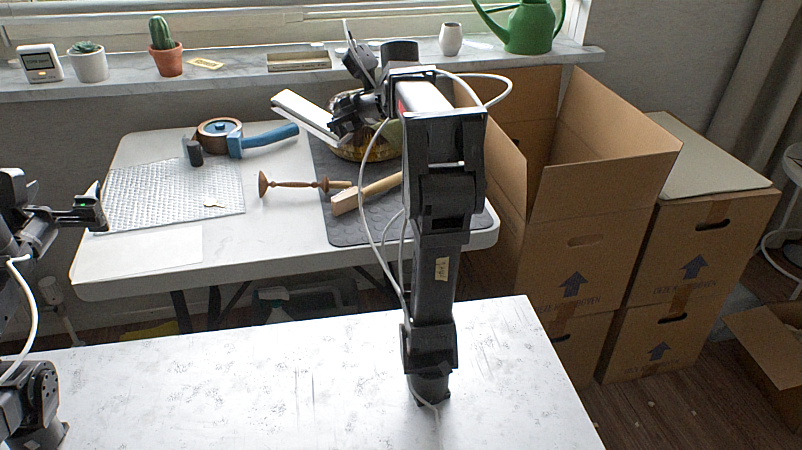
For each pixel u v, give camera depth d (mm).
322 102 1542
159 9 1370
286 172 1245
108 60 1460
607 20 1594
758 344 1517
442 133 611
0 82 1330
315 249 1023
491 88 1542
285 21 1555
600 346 1532
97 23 1440
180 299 1134
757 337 1534
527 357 901
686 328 1582
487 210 1130
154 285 974
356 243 1035
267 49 1552
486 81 1529
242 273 1002
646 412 1585
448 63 1496
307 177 1229
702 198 1295
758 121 1880
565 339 1538
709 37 1705
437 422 792
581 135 1521
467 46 1602
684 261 1395
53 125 1415
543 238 1234
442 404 826
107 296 965
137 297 1784
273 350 904
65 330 1786
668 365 1675
